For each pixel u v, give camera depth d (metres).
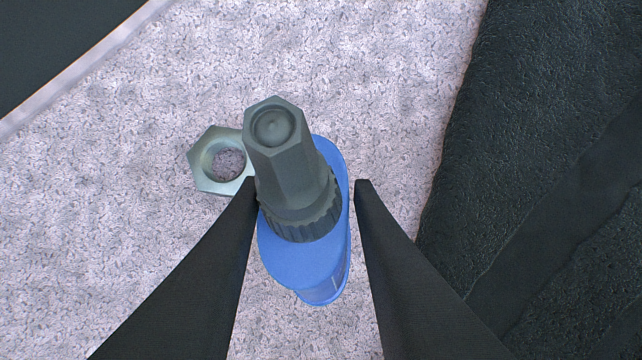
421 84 0.237
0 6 0.258
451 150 0.218
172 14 0.249
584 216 0.213
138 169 0.237
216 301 0.067
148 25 0.249
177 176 0.236
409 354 0.059
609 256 0.210
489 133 0.218
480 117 0.219
